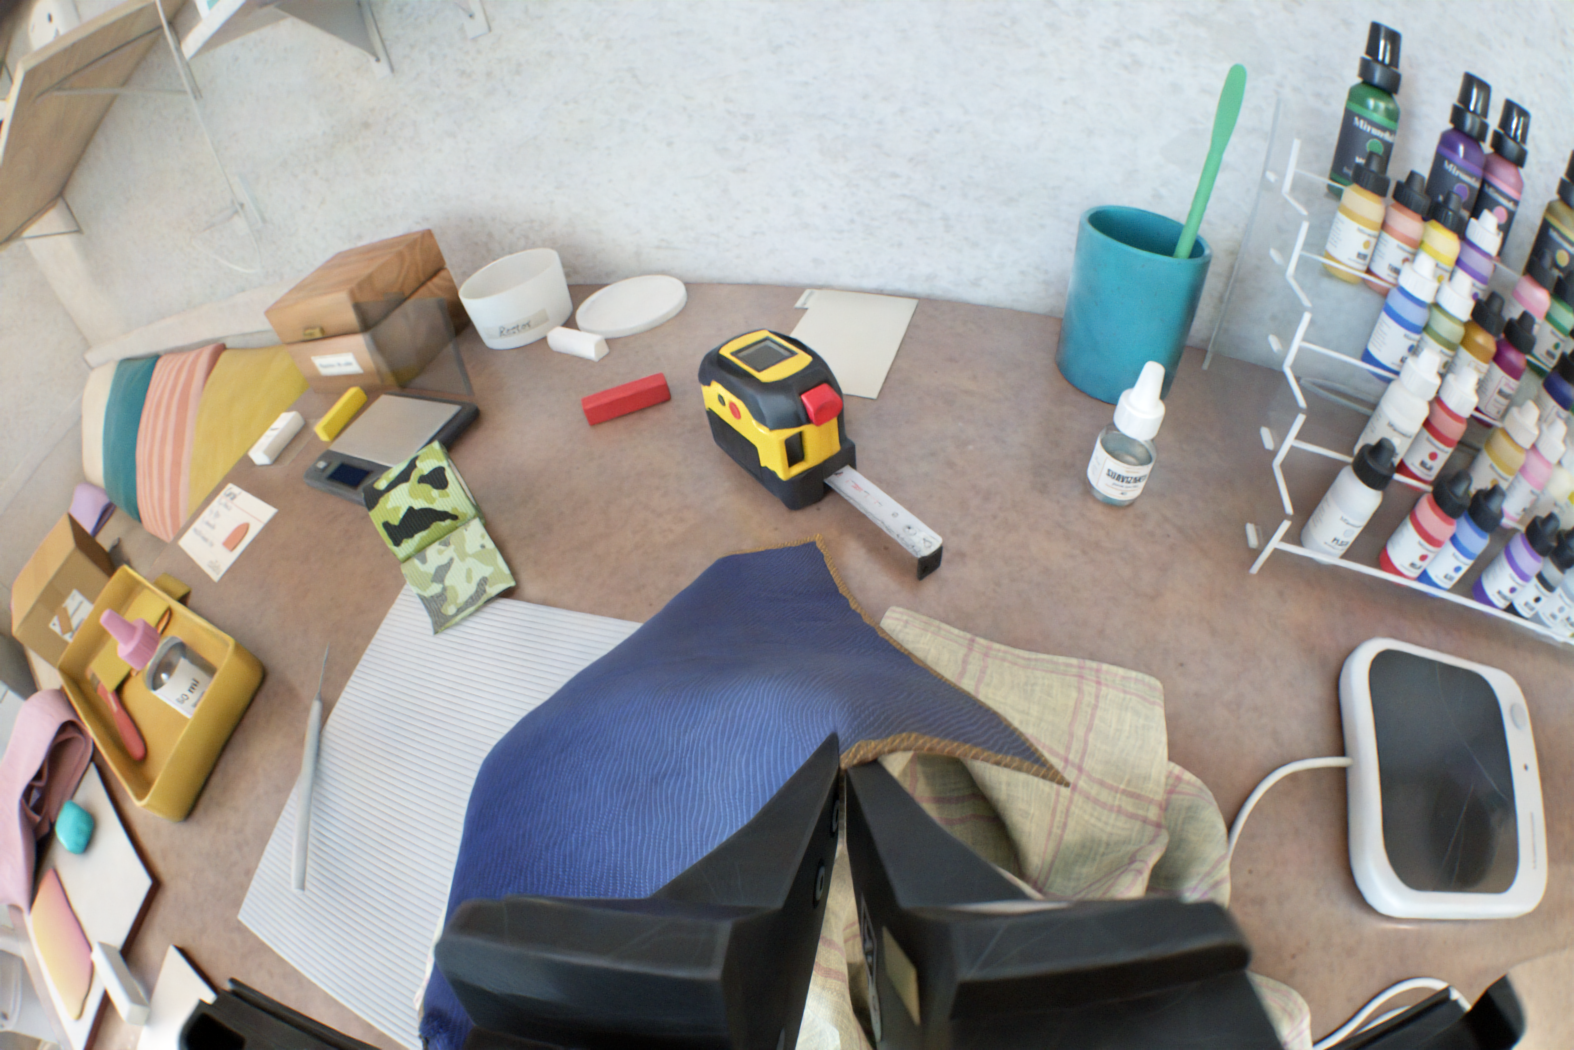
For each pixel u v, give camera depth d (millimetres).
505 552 319
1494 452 154
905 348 381
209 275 714
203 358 779
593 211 467
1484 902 101
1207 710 207
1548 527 128
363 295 394
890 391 354
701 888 69
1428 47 108
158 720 278
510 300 426
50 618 703
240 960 188
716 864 75
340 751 250
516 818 165
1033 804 179
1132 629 236
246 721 273
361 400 457
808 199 401
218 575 357
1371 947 128
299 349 451
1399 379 177
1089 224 270
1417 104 142
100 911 191
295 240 597
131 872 208
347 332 415
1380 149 150
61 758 262
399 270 420
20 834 191
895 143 344
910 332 392
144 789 235
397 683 270
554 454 364
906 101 317
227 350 794
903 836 78
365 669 278
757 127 366
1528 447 134
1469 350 153
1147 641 231
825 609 246
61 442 1190
